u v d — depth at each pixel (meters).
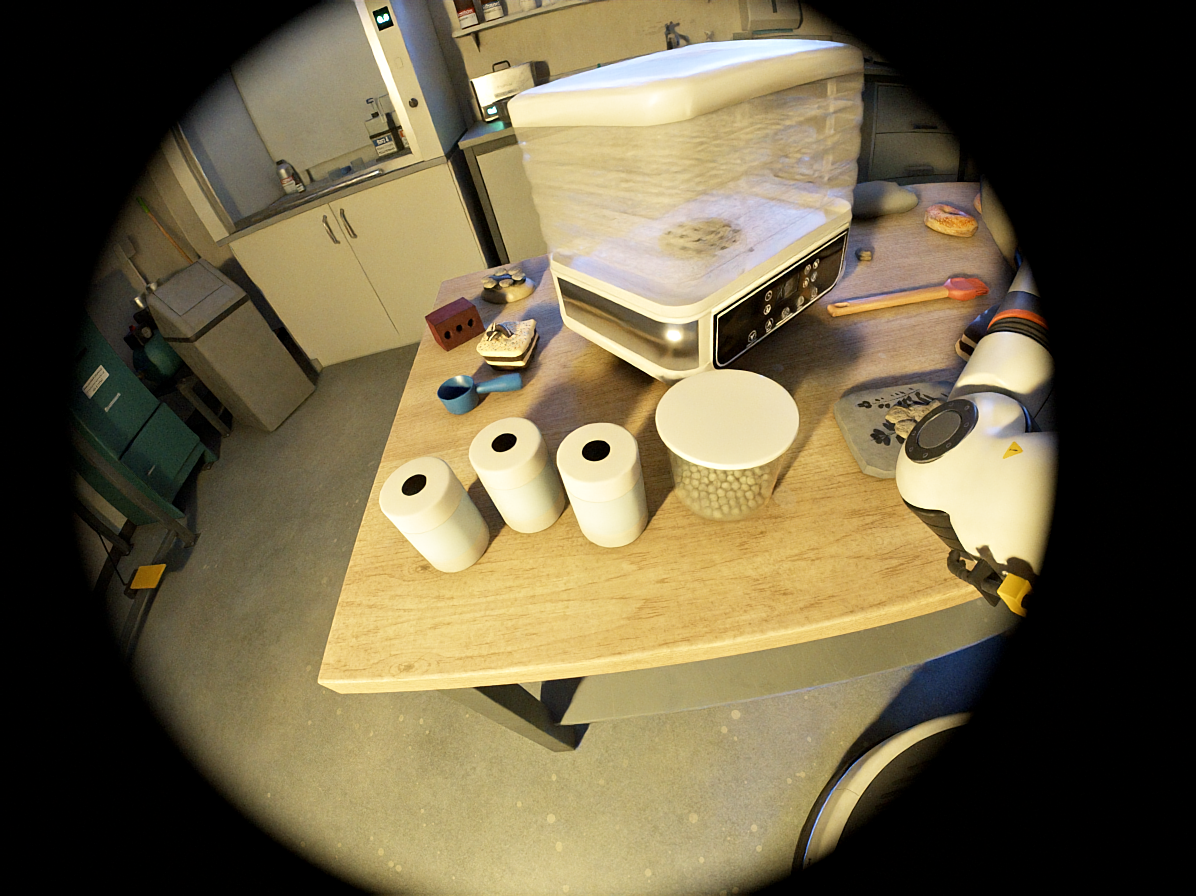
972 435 0.207
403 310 2.231
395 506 0.357
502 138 1.753
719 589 0.347
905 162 1.810
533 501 0.392
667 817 0.805
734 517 0.389
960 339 0.435
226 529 1.732
